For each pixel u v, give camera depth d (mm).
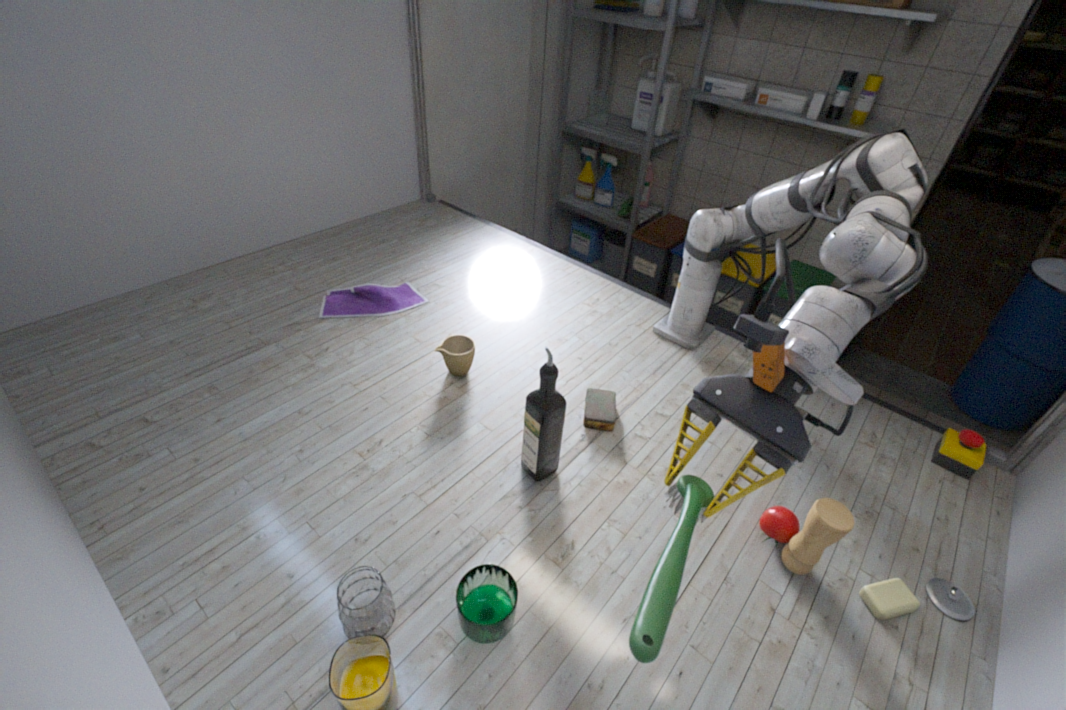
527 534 875
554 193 2835
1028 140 4422
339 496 909
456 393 1136
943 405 2437
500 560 835
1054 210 4373
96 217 1235
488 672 706
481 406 1109
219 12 1242
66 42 1068
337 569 805
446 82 1964
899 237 616
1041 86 4403
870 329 2920
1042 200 4808
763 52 2216
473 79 2054
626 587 814
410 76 1708
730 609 797
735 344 1354
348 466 961
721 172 2559
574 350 1287
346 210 1746
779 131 2307
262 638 720
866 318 556
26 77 1047
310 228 1674
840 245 568
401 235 1717
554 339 1318
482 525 883
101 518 846
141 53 1166
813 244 2419
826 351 543
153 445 969
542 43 2347
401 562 821
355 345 1244
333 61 1497
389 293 1383
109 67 1135
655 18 2146
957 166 4805
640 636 374
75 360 1137
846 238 565
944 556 897
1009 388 2211
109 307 1297
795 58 2149
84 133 1152
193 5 1199
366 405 1089
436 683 691
